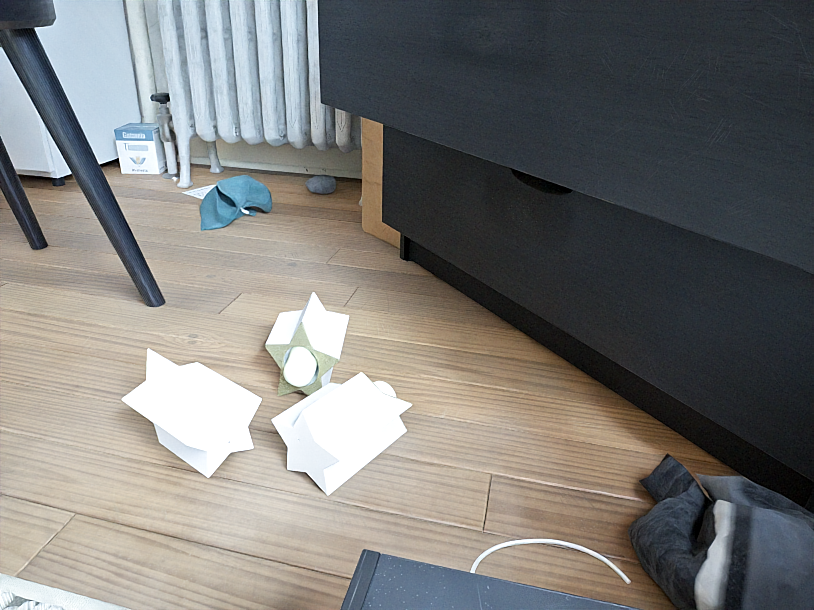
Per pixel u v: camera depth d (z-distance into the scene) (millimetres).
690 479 571
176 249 1186
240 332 896
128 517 569
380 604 325
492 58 588
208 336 882
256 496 600
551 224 732
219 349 851
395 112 766
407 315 965
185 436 588
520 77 561
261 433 688
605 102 484
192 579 510
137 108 1781
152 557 529
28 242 1151
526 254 784
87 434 675
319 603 494
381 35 755
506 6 556
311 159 1736
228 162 1791
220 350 849
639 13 440
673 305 606
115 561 523
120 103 1706
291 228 1317
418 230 1006
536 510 595
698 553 496
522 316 903
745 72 384
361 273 1108
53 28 1439
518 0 541
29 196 1472
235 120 1542
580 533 570
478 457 663
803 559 433
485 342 893
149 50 1659
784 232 385
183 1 1371
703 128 417
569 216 704
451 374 812
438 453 667
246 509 584
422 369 821
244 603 491
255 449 663
